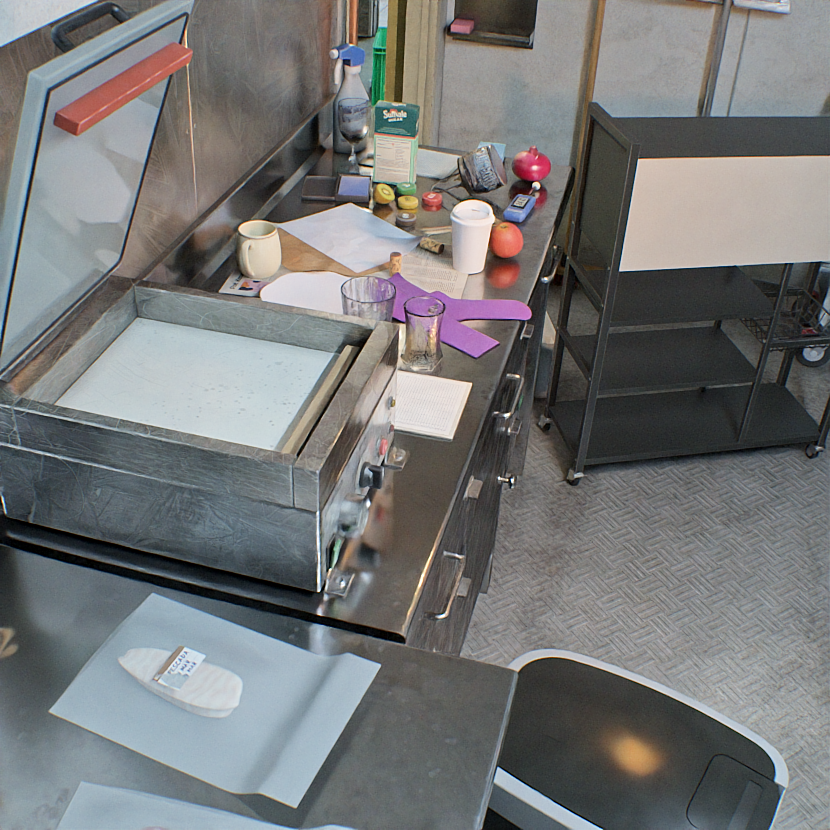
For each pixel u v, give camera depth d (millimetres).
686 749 1438
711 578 2576
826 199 2454
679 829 1339
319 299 1806
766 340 2680
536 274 1944
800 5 3136
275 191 2153
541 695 1515
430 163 2346
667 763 1415
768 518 2774
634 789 1381
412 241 2007
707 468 2944
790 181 2403
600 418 2941
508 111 3591
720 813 1359
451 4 3429
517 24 3407
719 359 2809
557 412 2956
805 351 3383
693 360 2798
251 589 1243
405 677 1144
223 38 1790
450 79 3579
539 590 2519
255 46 1936
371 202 2167
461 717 1102
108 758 1034
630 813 1356
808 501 2841
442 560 1581
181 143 1717
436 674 1149
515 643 2376
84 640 1162
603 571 2582
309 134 2290
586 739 1445
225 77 1833
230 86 1862
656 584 2552
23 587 1223
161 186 1678
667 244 2436
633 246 2419
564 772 1406
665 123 2497
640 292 2669
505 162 2385
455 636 1984
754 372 2764
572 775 1402
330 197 2159
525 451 2842
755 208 2427
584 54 3409
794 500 2842
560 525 2718
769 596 2530
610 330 3551
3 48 1193
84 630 1174
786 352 3068
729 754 1441
